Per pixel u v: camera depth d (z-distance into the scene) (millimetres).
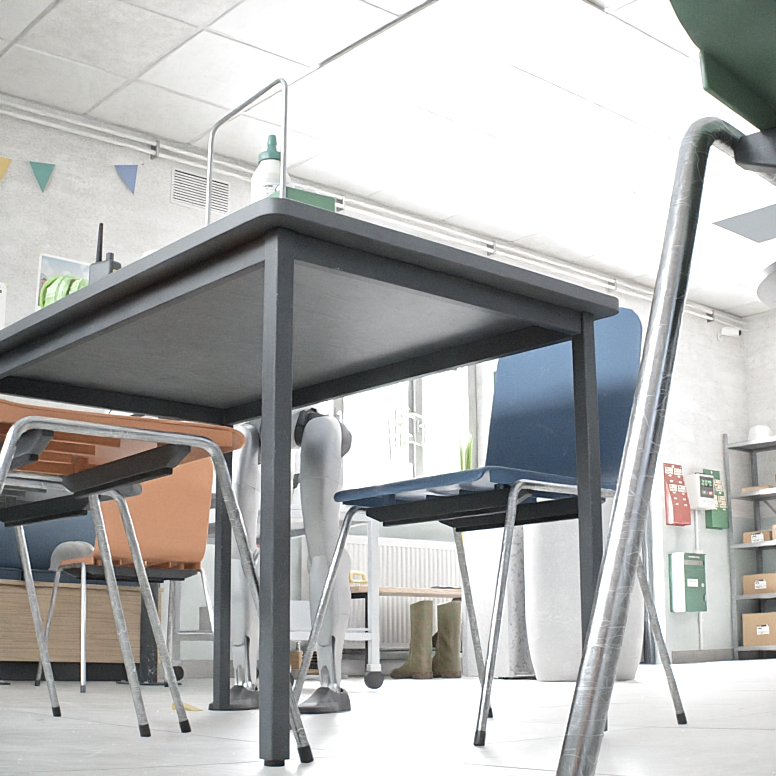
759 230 7293
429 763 1508
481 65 5208
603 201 6890
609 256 7873
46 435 1430
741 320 9335
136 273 1808
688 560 8131
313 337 2188
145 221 5831
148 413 2680
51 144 5543
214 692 2687
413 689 4202
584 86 5441
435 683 4886
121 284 1856
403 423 6564
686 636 8167
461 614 6140
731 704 2688
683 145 597
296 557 6096
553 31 4899
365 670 5691
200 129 5880
